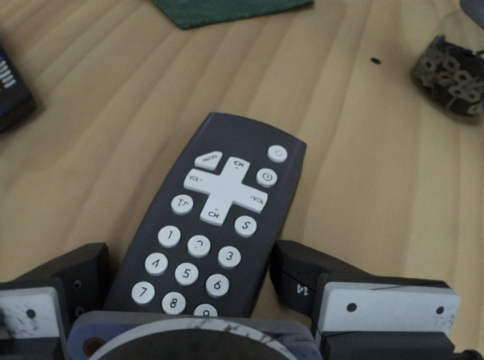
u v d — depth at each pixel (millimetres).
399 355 108
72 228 175
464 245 202
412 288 107
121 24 198
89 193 178
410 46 229
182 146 187
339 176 196
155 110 189
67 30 193
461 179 210
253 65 202
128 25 198
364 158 201
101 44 193
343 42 218
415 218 199
